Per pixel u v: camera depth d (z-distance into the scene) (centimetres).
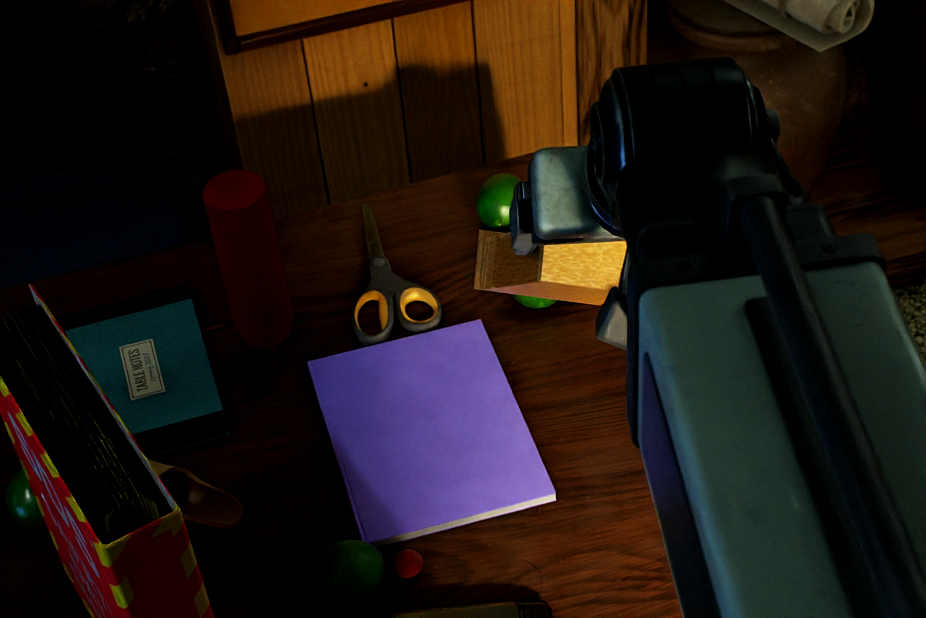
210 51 209.8
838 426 50.1
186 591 103.0
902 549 46.5
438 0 195.8
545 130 217.7
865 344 56.5
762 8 217.1
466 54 205.4
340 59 200.2
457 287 156.4
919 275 260.0
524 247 95.3
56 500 109.8
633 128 69.8
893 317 57.4
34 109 226.1
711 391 55.4
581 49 209.5
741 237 59.6
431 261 159.4
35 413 106.2
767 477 52.5
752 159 66.8
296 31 192.8
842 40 210.5
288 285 158.3
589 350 148.8
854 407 50.8
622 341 79.9
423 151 214.0
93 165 236.4
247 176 137.8
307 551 134.1
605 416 142.7
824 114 224.6
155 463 137.8
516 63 208.6
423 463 138.8
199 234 252.8
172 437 142.8
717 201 64.2
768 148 72.0
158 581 100.9
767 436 53.8
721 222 60.2
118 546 97.0
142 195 214.3
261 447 143.0
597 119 72.0
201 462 142.2
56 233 210.2
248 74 197.7
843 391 51.2
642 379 61.7
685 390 55.6
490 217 158.6
